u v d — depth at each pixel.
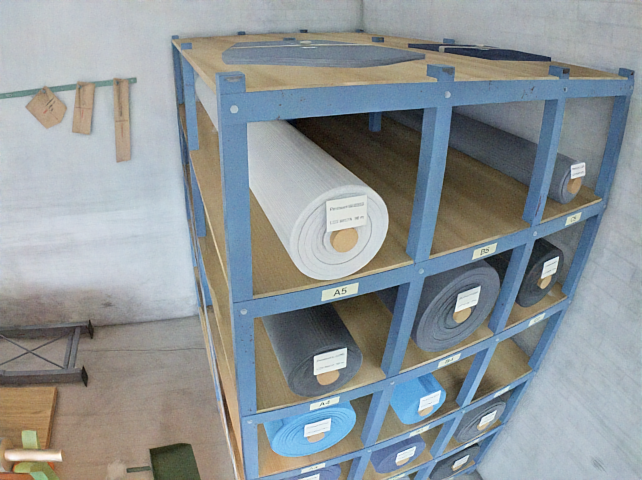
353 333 0.949
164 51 2.026
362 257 0.655
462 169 1.089
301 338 0.756
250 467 0.819
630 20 0.712
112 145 2.118
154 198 2.266
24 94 1.918
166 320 2.545
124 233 2.293
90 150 2.098
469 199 0.904
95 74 1.982
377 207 0.627
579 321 0.922
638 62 0.712
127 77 2.025
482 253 0.730
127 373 2.079
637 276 0.735
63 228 2.199
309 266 0.634
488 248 0.731
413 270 0.691
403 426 0.953
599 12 0.804
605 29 0.796
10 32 1.807
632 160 0.761
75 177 2.124
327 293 0.657
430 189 0.642
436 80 0.583
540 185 0.727
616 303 0.795
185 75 1.266
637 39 0.703
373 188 1.004
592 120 0.886
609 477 0.676
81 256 2.278
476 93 0.601
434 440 1.156
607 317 0.820
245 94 0.518
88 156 2.106
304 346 0.735
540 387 1.045
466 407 0.978
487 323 0.906
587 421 0.818
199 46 1.341
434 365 0.829
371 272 0.675
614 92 0.706
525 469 1.030
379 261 0.700
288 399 0.767
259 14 2.072
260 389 0.798
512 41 1.162
